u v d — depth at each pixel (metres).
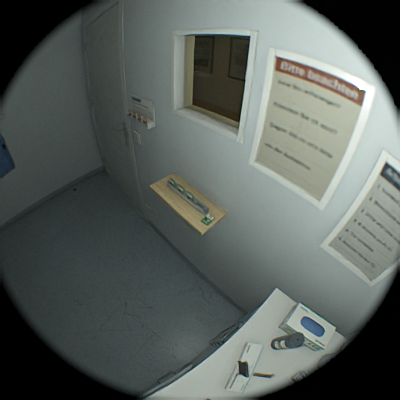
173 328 1.254
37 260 1.505
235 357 0.489
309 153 0.470
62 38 1.191
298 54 0.337
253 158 0.626
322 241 0.552
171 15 0.540
